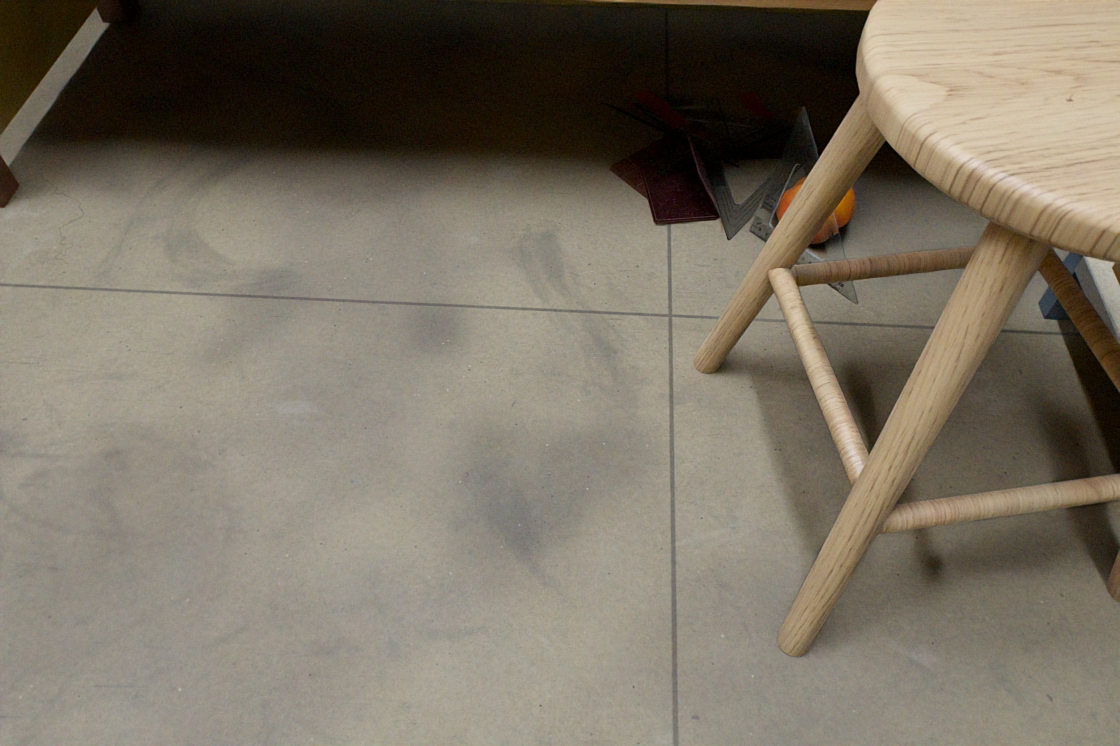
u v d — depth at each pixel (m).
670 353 0.949
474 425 0.889
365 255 1.038
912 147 0.481
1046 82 0.501
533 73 1.271
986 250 0.490
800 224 0.714
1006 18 0.542
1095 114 0.482
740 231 1.068
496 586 0.782
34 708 0.714
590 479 0.851
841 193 0.678
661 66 1.284
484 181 1.123
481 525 0.819
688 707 0.718
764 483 0.849
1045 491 0.658
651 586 0.783
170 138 1.173
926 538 0.814
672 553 0.803
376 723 0.708
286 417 0.893
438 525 0.819
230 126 1.189
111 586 0.779
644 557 0.800
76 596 0.773
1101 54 0.520
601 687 0.727
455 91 1.243
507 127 1.192
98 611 0.765
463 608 0.769
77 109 1.211
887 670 0.738
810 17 1.370
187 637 0.751
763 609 0.770
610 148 1.166
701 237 1.061
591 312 0.985
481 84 1.254
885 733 0.706
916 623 0.763
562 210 1.090
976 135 0.466
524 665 0.738
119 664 0.736
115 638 0.750
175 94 1.234
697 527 0.819
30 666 0.735
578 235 1.062
